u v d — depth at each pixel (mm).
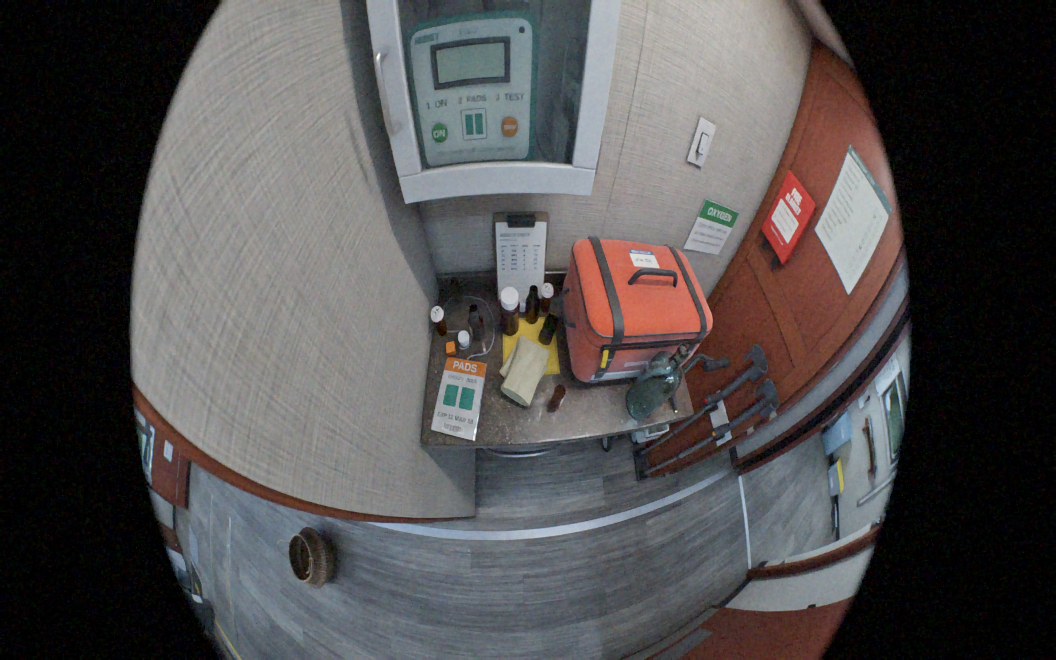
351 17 162
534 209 621
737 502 1190
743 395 675
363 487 293
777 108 270
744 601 648
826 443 1082
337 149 228
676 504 1273
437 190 372
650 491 1336
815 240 294
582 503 1327
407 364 516
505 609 1021
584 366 567
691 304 501
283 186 144
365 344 341
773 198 453
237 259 96
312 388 209
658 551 1139
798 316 401
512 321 651
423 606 981
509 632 950
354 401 299
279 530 947
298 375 186
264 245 130
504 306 620
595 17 193
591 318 483
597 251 558
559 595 1063
